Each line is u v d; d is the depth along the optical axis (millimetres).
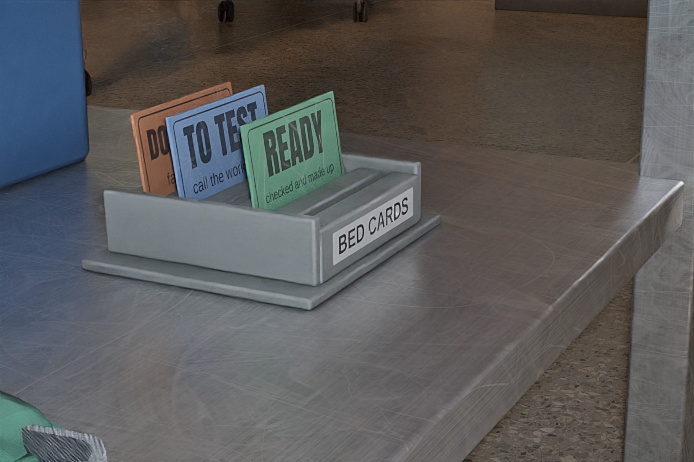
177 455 469
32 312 608
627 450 875
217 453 470
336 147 706
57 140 843
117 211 660
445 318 592
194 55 2801
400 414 498
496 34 2999
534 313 596
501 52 2773
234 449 473
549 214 742
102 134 948
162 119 677
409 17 3272
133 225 657
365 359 549
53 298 625
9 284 645
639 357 852
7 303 619
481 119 2171
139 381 531
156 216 648
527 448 1046
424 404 506
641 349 850
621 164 844
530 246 688
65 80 841
